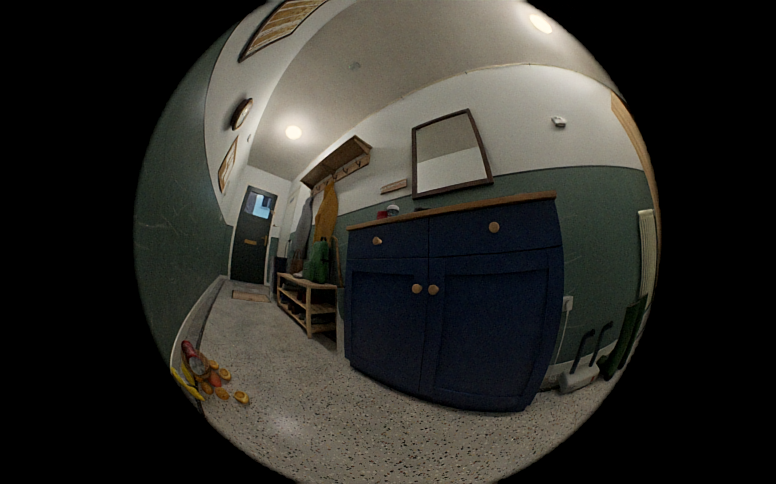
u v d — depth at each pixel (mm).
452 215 565
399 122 1409
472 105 944
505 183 746
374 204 1324
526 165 672
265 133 1794
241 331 661
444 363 451
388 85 1372
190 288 397
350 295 790
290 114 1591
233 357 350
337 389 490
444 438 198
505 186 744
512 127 735
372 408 394
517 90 691
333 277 1465
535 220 382
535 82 558
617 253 211
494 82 826
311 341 969
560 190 531
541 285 338
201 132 214
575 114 366
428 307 542
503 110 778
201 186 491
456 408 365
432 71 1129
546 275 335
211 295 908
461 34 552
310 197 2233
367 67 1102
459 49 760
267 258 2912
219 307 789
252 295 1679
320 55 817
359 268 788
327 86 1290
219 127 400
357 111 1769
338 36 618
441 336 491
